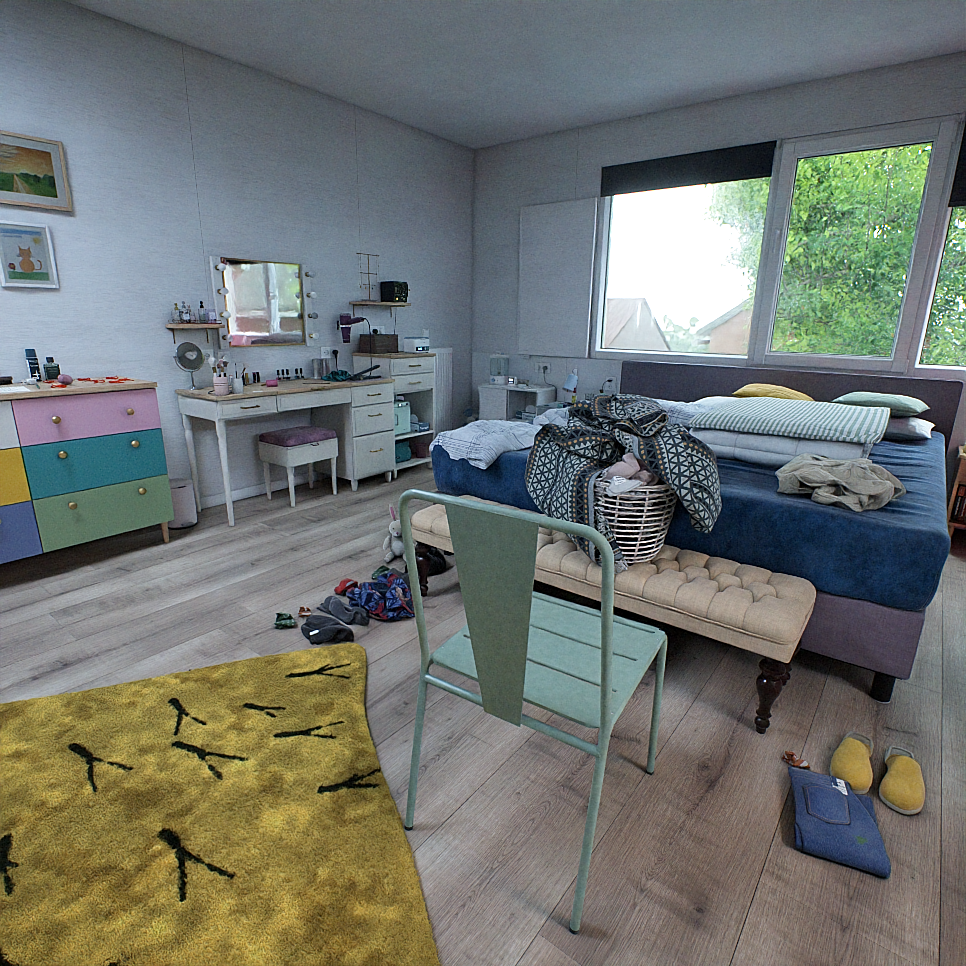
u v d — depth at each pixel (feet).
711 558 6.489
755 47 9.895
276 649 6.900
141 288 10.238
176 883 3.974
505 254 16.365
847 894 3.993
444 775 5.028
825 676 6.499
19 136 8.468
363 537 10.456
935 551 5.364
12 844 4.233
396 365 13.545
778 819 4.609
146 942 3.592
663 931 3.745
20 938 3.593
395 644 7.046
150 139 9.902
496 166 15.937
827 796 4.614
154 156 10.002
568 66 10.809
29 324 9.057
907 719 5.793
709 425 8.146
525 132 14.717
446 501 3.489
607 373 15.194
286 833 4.374
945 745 5.432
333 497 12.746
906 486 7.030
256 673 6.369
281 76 11.407
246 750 5.227
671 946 3.653
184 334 10.977
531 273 15.832
